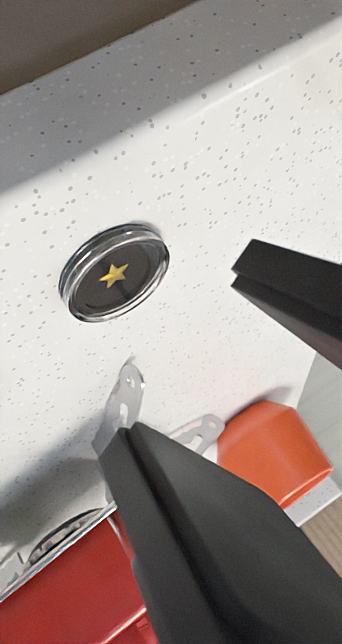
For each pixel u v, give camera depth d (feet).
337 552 1.486
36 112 0.460
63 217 0.462
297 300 0.205
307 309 0.197
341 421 1.734
